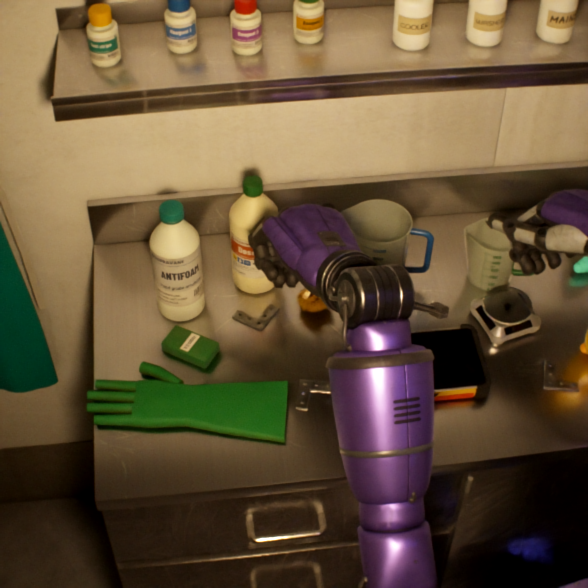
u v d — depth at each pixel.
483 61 1.600
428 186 1.997
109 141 1.850
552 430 1.694
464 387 1.714
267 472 1.639
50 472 2.548
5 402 2.336
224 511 1.686
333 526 1.765
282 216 1.581
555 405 1.730
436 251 1.985
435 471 1.658
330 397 1.743
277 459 1.657
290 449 1.670
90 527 2.581
